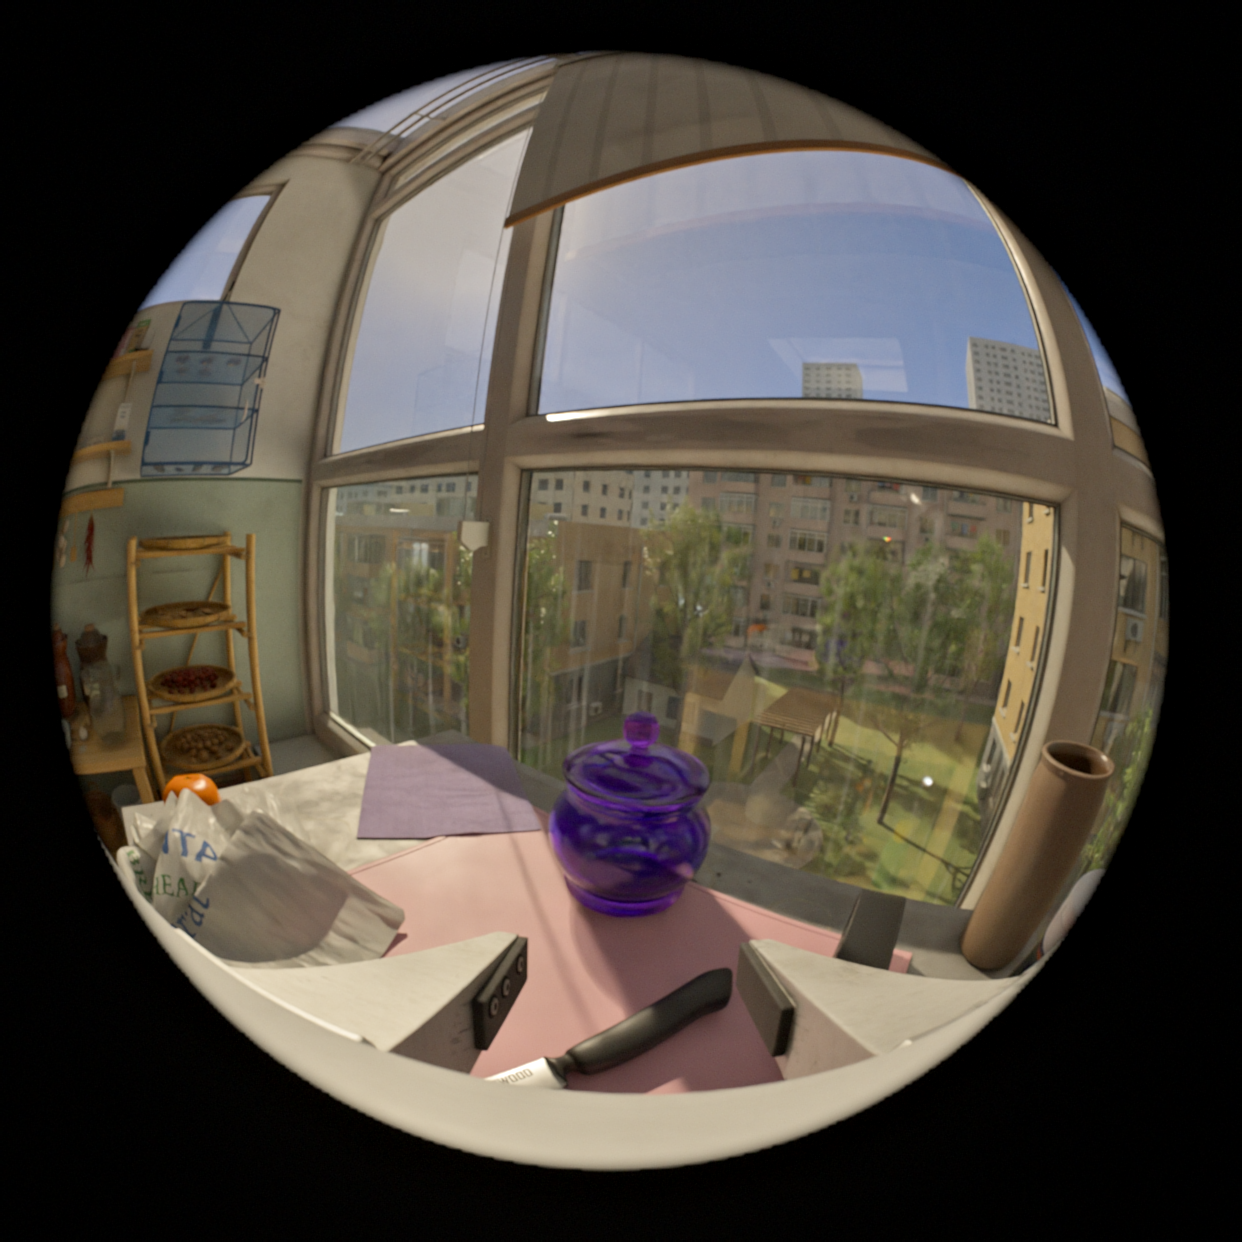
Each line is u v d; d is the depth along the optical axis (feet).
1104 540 1.309
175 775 3.337
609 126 2.239
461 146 3.551
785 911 1.120
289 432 5.012
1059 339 1.249
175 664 4.177
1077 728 1.432
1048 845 0.657
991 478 1.677
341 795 1.486
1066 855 0.610
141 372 2.985
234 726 4.840
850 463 2.069
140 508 3.537
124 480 3.249
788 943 0.983
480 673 3.577
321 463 5.137
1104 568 1.323
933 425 1.780
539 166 2.620
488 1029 0.171
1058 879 0.614
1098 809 0.583
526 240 3.043
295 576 5.457
